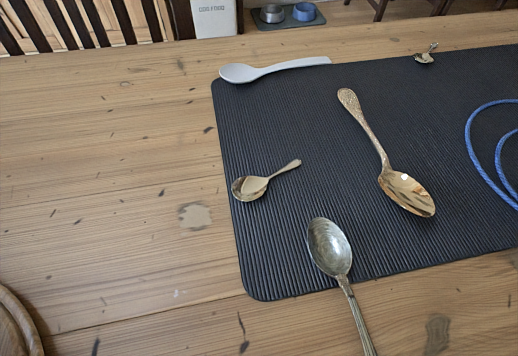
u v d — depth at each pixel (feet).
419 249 0.952
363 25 1.787
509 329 0.832
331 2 7.158
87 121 1.274
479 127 1.280
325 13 6.838
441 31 1.764
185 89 1.409
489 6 7.194
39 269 0.904
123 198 1.055
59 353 0.778
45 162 1.141
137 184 1.091
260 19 6.571
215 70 1.500
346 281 0.844
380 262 0.924
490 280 0.911
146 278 0.894
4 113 1.292
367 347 0.750
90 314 0.834
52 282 0.882
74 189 1.073
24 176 1.102
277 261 0.920
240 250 0.938
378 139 1.228
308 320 0.835
